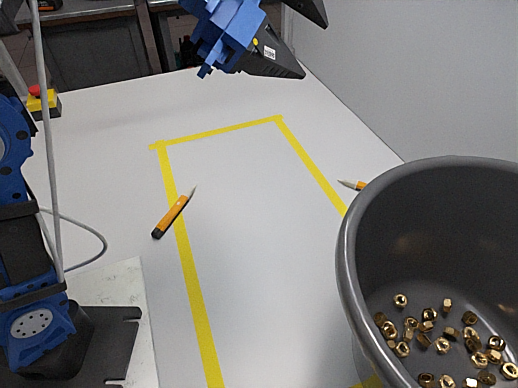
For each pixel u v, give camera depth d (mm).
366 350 280
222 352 505
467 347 496
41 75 259
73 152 847
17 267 339
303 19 1059
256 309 550
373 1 745
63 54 1558
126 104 997
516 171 416
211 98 1007
